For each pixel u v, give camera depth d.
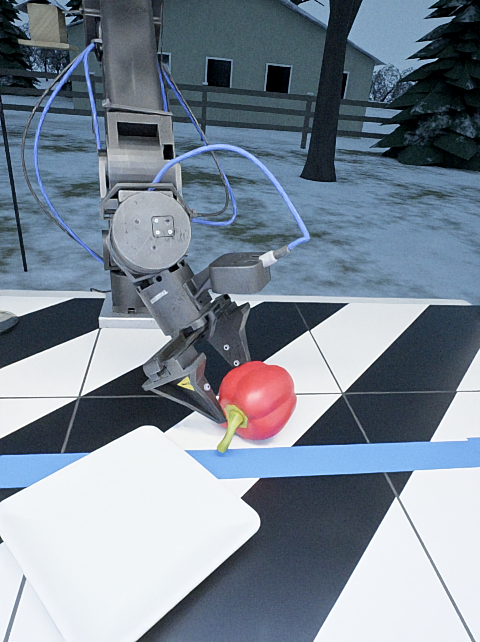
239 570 0.326
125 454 0.395
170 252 0.346
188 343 0.400
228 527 0.340
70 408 0.468
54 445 0.420
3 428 0.434
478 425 0.501
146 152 0.392
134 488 0.367
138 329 0.627
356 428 0.479
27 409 0.461
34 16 2.126
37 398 0.478
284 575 0.326
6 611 0.287
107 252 0.572
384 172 8.093
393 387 0.553
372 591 0.320
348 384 0.551
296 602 0.309
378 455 0.445
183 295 0.410
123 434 0.441
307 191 5.887
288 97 9.845
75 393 0.491
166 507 0.354
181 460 0.389
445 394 0.549
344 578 0.328
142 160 0.391
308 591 0.317
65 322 0.627
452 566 0.343
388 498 0.398
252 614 0.299
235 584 0.317
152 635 0.283
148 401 0.489
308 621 0.298
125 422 0.457
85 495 0.357
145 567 0.308
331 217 4.739
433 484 0.417
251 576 0.323
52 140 8.167
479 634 0.299
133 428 0.450
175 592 0.285
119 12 0.434
